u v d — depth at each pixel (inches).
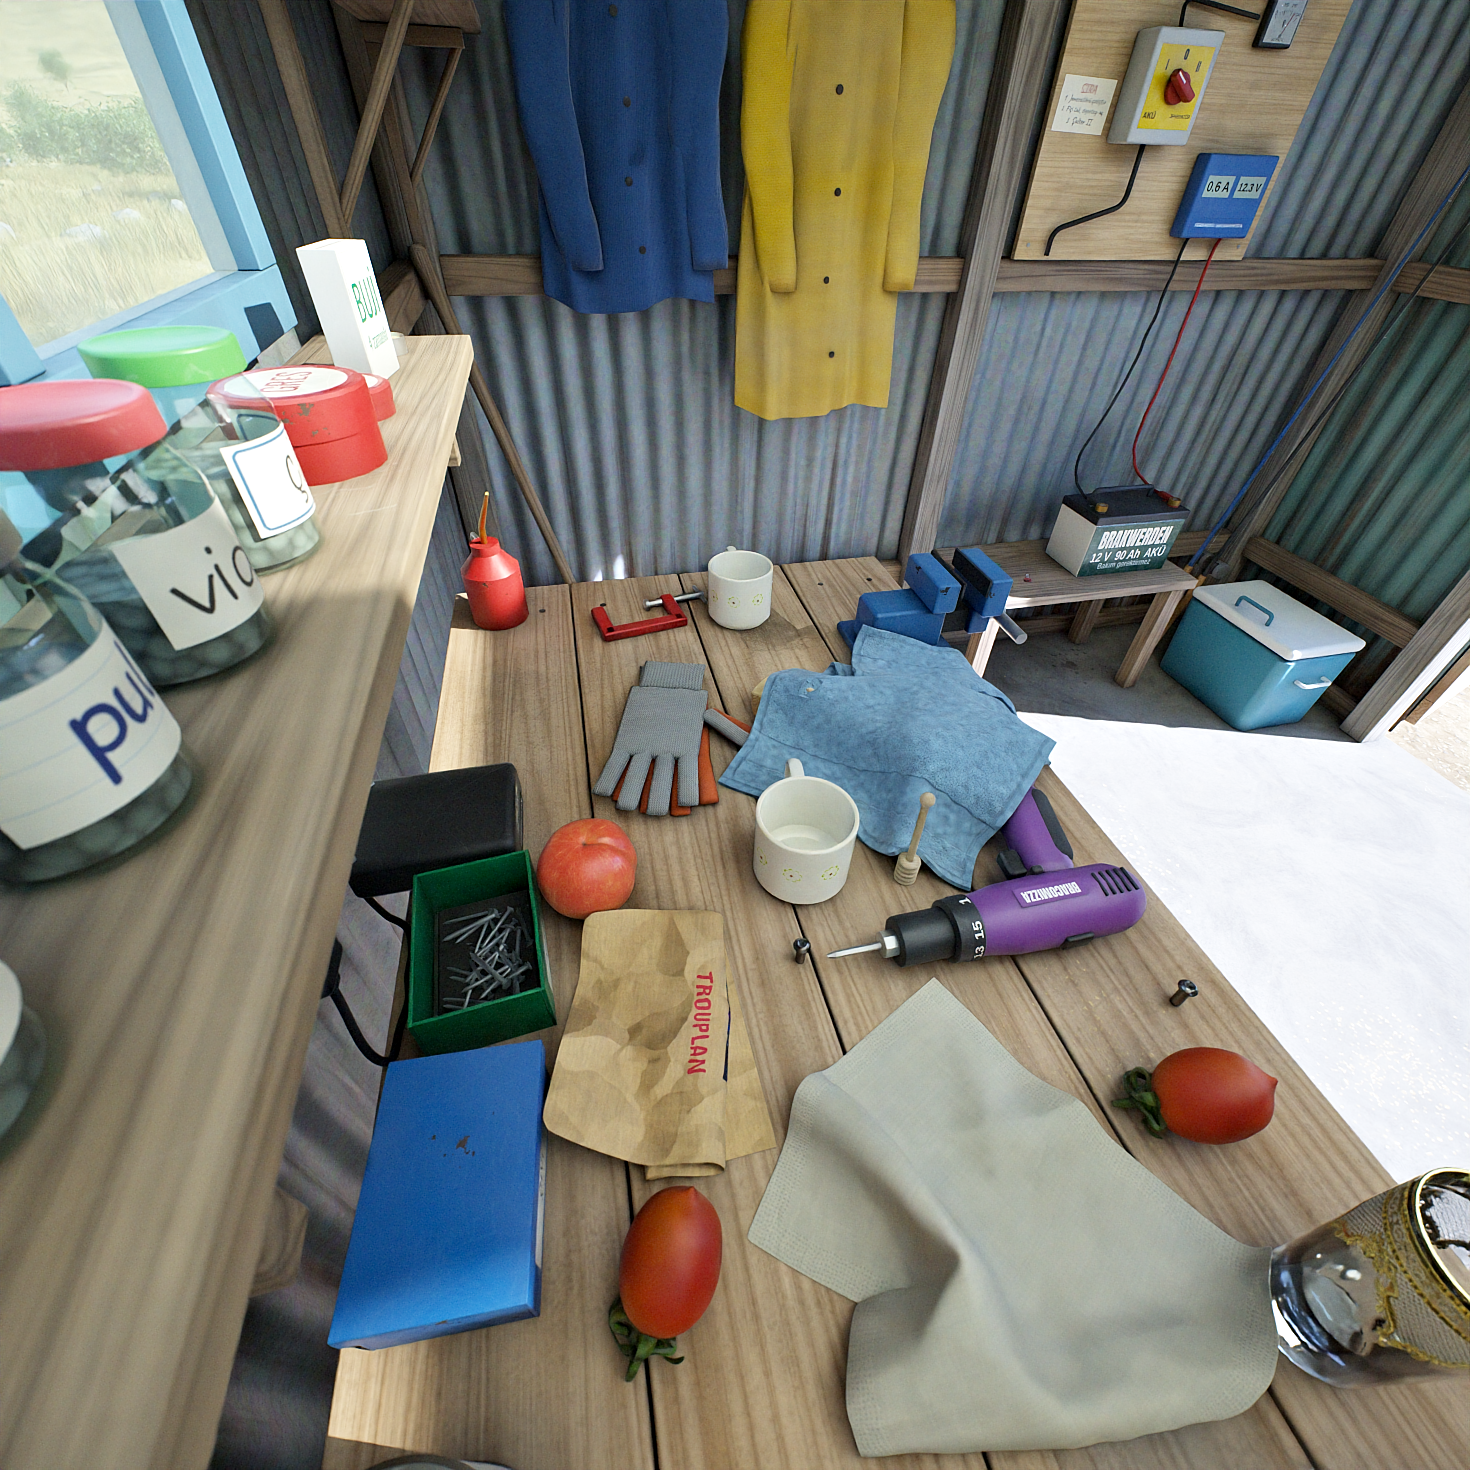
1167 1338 14.38
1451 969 60.30
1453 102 67.71
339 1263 24.17
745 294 60.00
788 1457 13.36
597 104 48.90
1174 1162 17.49
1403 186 72.06
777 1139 17.64
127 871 7.91
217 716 10.03
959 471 81.77
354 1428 13.51
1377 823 73.51
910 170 55.58
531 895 20.58
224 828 8.43
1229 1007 20.74
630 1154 16.66
